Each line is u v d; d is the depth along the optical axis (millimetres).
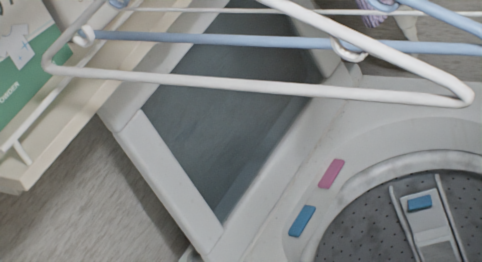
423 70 558
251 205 1317
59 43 754
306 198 1403
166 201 1204
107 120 1132
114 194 1311
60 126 852
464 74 1521
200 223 1242
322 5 1580
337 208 1477
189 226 1229
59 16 938
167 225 1405
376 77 1537
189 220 1227
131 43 919
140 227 1359
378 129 1451
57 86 842
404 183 1543
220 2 1271
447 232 1594
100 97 879
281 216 1372
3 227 1162
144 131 1169
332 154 1448
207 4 1252
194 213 1234
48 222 1220
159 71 1188
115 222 1317
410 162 1477
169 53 1200
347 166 1470
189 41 746
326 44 664
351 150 1459
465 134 1402
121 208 1324
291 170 1383
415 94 581
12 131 879
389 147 1469
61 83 844
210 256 1258
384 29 1543
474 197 1529
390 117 1447
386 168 1486
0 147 799
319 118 1433
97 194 1285
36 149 838
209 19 1255
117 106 1136
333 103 1459
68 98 885
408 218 1576
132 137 1154
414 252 1614
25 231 1191
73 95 886
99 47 875
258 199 1328
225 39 722
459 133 1409
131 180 1335
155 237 1387
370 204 1554
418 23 1494
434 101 571
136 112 1162
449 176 1518
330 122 1484
